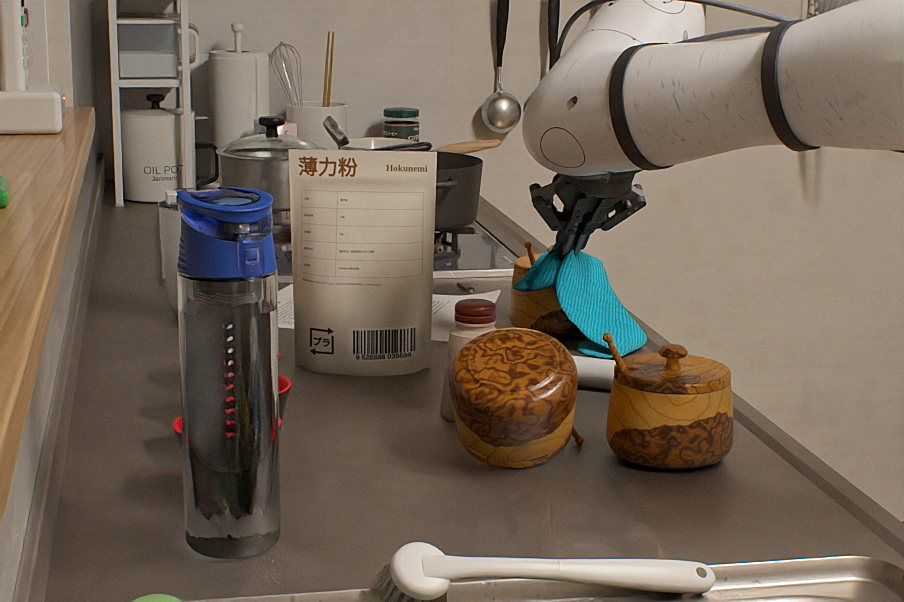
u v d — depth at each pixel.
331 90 2.825
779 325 3.110
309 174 1.554
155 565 1.090
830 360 3.150
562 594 1.079
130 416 1.425
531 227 2.962
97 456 1.316
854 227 3.092
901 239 3.118
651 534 1.159
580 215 1.615
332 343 1.562
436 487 1.252
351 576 1.076
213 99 2.685
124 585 1.056
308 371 1.580
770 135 1.216
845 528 1.176
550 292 1.698
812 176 3.050
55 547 1.120
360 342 1.554
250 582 1.064
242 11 2.761
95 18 2.716
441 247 2.149
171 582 1.062
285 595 1.045
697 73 1.236
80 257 1.877
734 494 1.245
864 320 3.144
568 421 1.294
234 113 2.672
